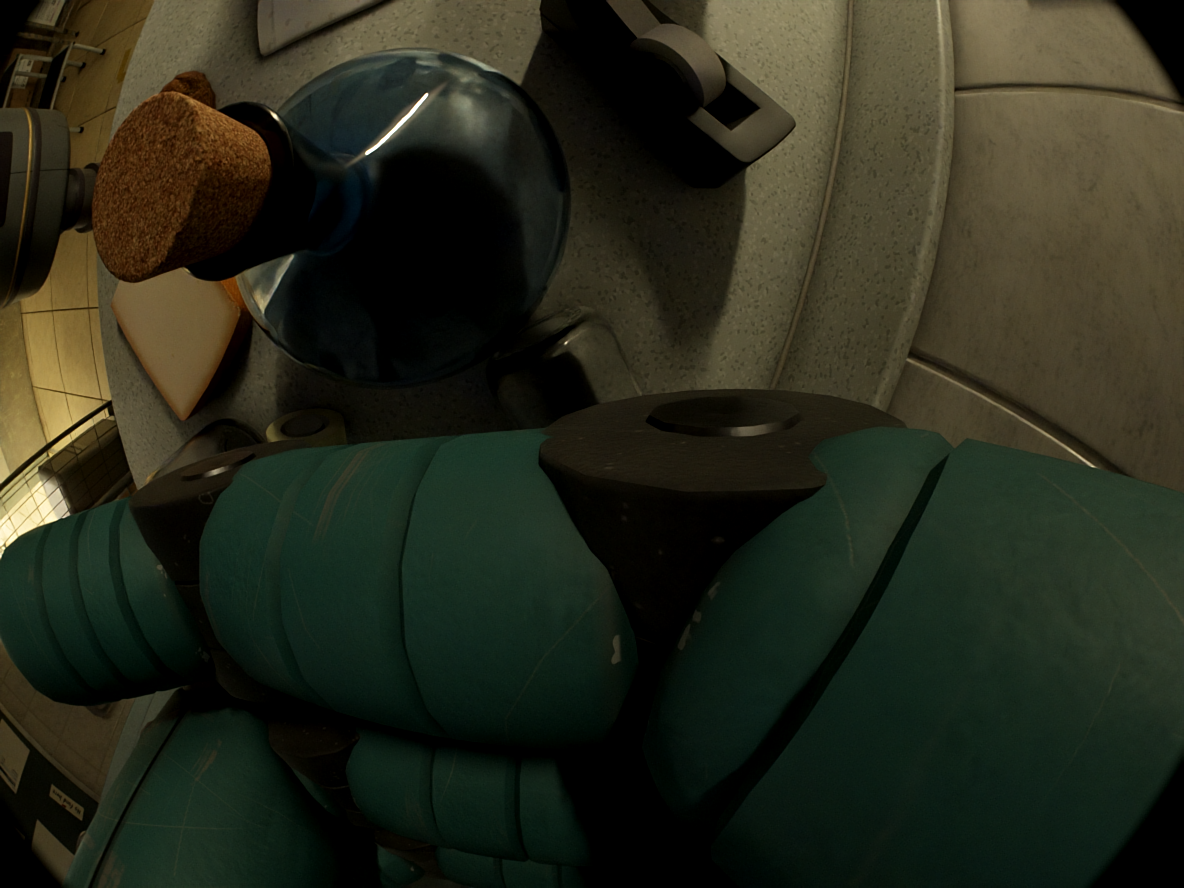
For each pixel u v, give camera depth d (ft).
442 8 0.438
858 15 0.445
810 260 0.807
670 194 0.708
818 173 0.709
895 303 0.581
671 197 0.711
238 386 0.716
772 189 0.722
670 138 0.578
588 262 0.753
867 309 0.654
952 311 0.504
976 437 0.455
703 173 0.605
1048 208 0.247
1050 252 0.269
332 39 0.416
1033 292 0.322
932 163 0.430
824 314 0.781
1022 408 0.365
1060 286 0.264
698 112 0.498
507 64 0.533
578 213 0.704
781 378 0.927
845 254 0.705
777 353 0.917
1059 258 0.254
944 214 0.484
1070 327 0.258
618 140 0.642
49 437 2.513
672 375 0.899
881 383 0.622
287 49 0.393
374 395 0.800
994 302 0.407
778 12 0.490
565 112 0.601
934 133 0.400
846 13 0.467
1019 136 0.247
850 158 0.643
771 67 0.573
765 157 0.684
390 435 0.849
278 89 0.439
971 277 0.450
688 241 0.760
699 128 0.507
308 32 0.381
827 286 0.769
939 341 0.540
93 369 2.542
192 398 0.642
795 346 0.880
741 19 0.506
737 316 0.856
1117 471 0.175
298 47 0.400
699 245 0.767
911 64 0.378
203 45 0.291
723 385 0.933
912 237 0.520
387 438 0.851
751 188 0.718
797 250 0.798
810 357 0.826
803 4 0.469
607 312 0.808
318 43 0.411
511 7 0.463
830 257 0.753
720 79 0.456
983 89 0.275
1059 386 0.289
